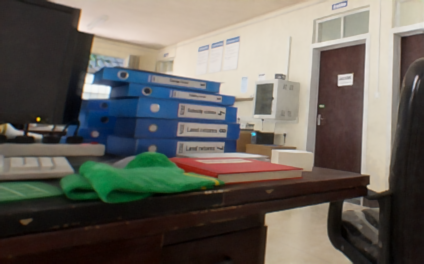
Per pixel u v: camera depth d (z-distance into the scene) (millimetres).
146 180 463
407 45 4036
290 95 4842
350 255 1061
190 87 1016
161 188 462
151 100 934
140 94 924
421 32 3901
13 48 776
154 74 952
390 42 4009
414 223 858
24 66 786
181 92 1003
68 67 846
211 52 7059
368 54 4207
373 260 953
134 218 441
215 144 1076
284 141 4998
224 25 6796
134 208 437
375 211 1297
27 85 786
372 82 4102
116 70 890
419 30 3867
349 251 1072
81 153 897
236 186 567
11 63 770
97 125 1058
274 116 4613
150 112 930
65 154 872
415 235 856
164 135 960
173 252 704
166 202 466
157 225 459
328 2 4870
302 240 2592
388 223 883
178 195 480
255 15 6092
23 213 360
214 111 1079
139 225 442
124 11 6245
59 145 866
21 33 790
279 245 2456
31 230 364
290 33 5357
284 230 2824
